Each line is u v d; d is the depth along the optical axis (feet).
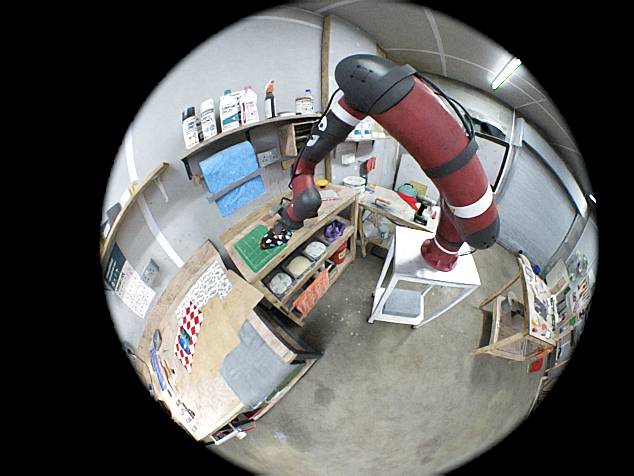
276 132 2.058
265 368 0.939
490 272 4.905
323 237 3.803
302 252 3.249
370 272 5.250
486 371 1.913
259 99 1.298
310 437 1.113
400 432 1.205
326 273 3.200
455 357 2.779
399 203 4.088
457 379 2.182
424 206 3.095
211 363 0.730
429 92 0.299
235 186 1.469
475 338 3.034
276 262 2.096
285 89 1.507
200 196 1.400
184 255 1.370
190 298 1.263
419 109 0.362
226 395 0.499
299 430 1.277
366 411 1.978
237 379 0.733
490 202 0.547
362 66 0.268
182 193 1.056
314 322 3.944
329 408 2.047
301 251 3.267
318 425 1.543
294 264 3.118
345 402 2.218
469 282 1.613
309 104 1.762
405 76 0.261
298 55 0.928
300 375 2.425
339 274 4.712
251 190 1.745
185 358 0.539
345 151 3.759
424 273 1.773
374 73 0.284
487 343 2.716
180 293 1.256
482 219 0.620
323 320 4.005
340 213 5.120
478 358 2.448
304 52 0.917
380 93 0.353
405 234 2.302
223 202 1.432
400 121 0.444
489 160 0.746
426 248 2.043
